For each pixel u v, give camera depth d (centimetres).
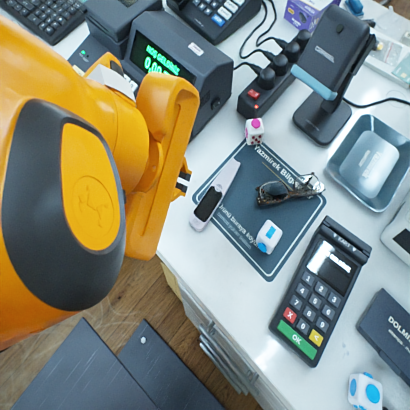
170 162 36.0
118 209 19.4
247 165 56.8
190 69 51.8
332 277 43.4
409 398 41.1
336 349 43.5
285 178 55.6
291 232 51.1
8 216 14.2
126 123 25.7
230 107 62.9
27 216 14.4
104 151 19.9
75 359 51.3
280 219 52.1
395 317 43.6
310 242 47.5
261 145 58.8
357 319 45.2
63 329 114.3
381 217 52.5
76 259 15.7
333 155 56.3
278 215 52.4
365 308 45.9
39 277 14.6
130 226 32.9
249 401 104.8
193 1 72.6
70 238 15.3
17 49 17.4
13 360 109.9
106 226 18.1
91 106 22.5
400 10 198.4
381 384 41.7
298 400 40.8
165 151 35.0
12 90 16.6
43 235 14.6
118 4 58.6
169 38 54.5
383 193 53.7
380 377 42.0
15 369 108.6
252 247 49.9
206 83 51.8
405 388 41.6
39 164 15.3
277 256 49.3
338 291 42.8
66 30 71.3
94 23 59.6
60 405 48.5
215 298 46.4
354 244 44.2
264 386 69.2
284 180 55.5
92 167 18.2
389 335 42.6
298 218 52.2
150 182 32.5
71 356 51.5
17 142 15.6
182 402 103.5
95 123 22.6
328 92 39.7
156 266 125.0
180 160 37.7
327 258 44.3
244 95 58.6
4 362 109.6
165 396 104.2
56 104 18.6
